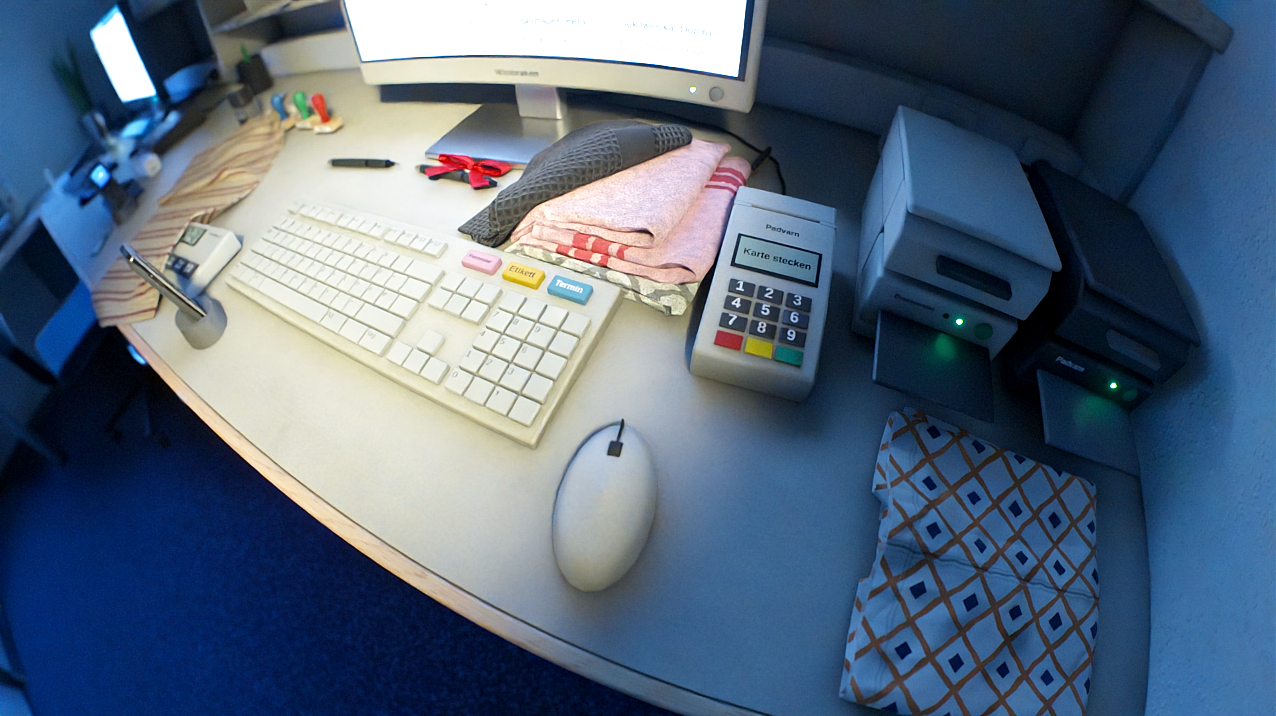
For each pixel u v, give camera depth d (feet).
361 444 1.012
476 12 1.388
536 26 1.390
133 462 3.280
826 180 1.655
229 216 1.636
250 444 0.995
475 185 1.521
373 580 2.945
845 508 0.932
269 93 2.658
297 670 2.457
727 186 1.397
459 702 2.490
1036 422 1.035
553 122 1.821
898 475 0.939
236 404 1.063
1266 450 0.454
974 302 0.982
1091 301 0.798
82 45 2.586
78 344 2.325
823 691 0.713
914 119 1.133
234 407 1.057
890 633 0.744
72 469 3.091
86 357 2.415
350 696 2.414
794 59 1.804
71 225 1.916
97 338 2.514
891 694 0.652
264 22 2.543
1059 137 1.554
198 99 3.066
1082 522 0.808
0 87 1.622
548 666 2.679
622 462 0.897
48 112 2.515
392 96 2.241
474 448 1.017
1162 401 0.886
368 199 1.609
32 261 2.950
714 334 1.065
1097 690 0.599
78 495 2.923
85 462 3.178
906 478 0.933
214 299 1.317
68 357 2.233
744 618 0.807
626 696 2.573
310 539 3.080
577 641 0.783
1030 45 1.361
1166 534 0.727
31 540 2.420
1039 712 0.568
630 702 2.549
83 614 2.192
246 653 2.451
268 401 1.073
